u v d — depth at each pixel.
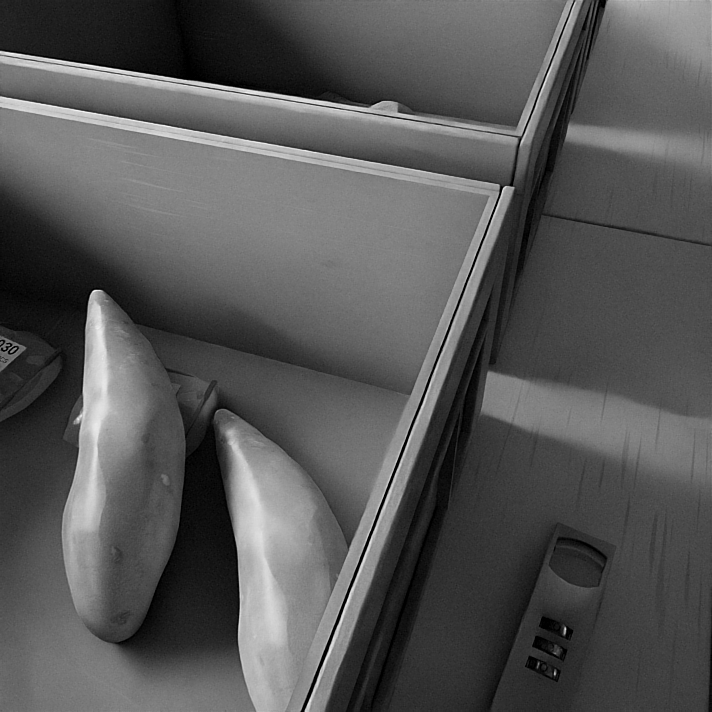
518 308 0.523
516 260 0.433
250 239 0.402
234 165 0.367
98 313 0.408
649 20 0.828
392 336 0.420
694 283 0.534
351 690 0.209
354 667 0.204
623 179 0.624
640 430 0.448
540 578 0.369
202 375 0.472
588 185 0.620
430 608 0.377
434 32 0.623
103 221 0.437
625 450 0.438
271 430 0.440
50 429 0.447
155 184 0.397
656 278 0.539
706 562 0.389
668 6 0.851
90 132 0.386
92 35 0.595
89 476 0.346
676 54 0.771
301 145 0.400
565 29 0.434
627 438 0.444
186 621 0.363
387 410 0.447
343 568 0.208
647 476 0.426
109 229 0.440
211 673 0.345
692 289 0.530
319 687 0.187
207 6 0.682
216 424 0.407
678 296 0.525
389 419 0.443
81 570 0.336
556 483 0.425
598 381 0.475
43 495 0.415
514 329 0.509
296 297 0.425
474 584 0.385
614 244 0.567
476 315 0.289
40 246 0.479
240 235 0.403
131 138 0.378
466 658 0.360
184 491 0.414
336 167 0.345
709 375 0.475
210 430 0.442
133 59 0.652
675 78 0.737
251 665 0.313
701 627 0.366
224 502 0.408
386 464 0.231
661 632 0.365
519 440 0.446
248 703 0.336
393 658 0.337
